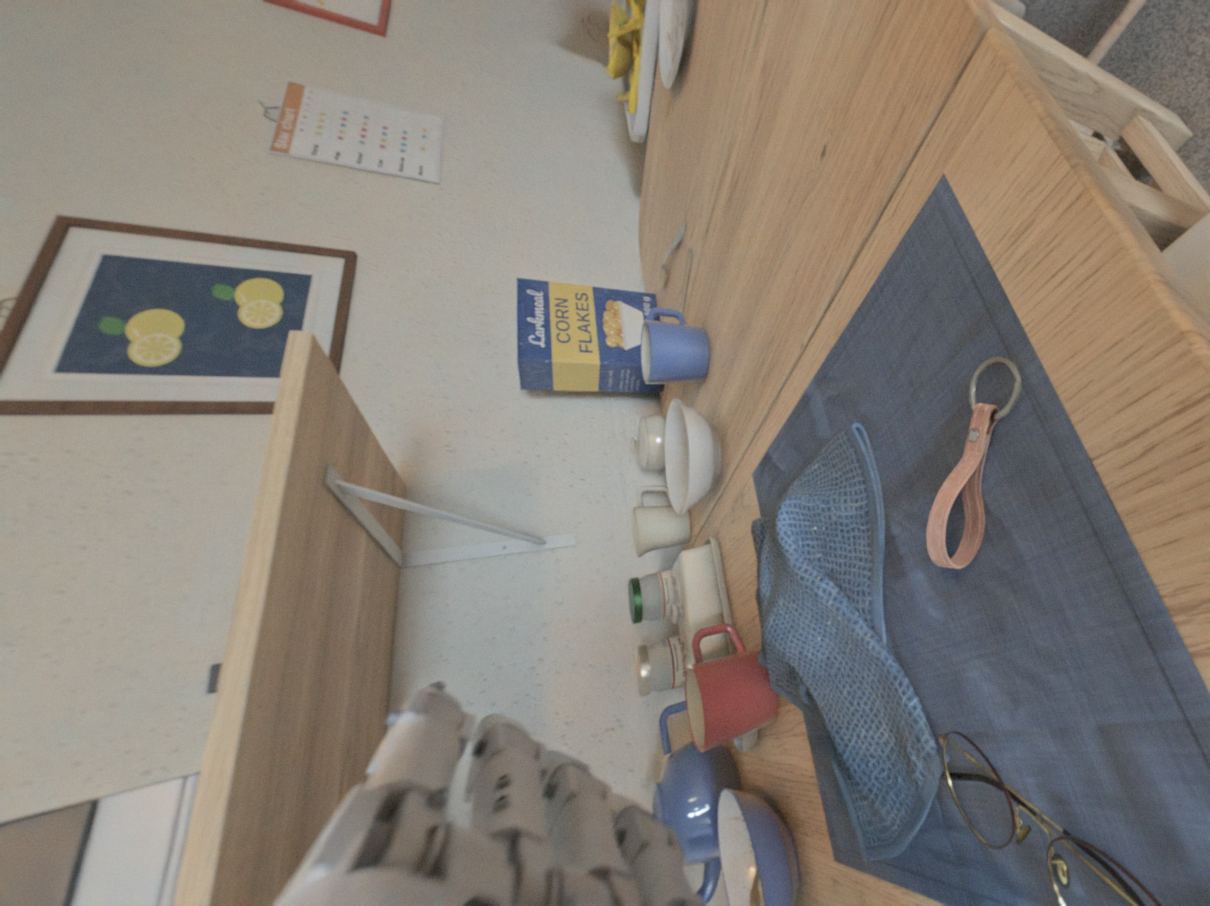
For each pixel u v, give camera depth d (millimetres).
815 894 461
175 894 317
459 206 1056
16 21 842
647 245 1080
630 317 953
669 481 718
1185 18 705
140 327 720
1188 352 171
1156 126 669
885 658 321
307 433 477
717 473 661
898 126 303
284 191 909
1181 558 176
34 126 784
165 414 692
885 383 326
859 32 335
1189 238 381
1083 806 213
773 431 498
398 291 917
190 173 852
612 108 1426
